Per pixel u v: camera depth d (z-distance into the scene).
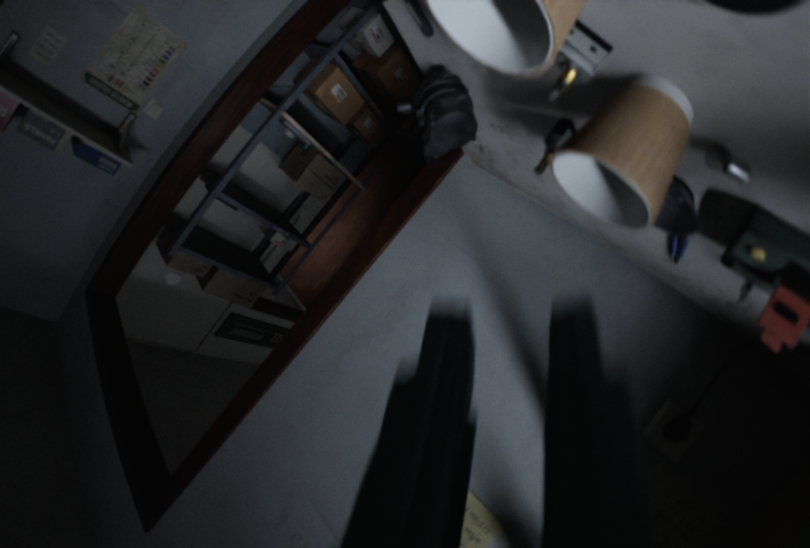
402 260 0.872
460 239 0.824
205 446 0.922
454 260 0.812
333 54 1.678
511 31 0.249
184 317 2.414
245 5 1.626
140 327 2.206
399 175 3.629
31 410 1.235
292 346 0.911
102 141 1.389
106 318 1.559
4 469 0.930
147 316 2.204
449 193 0.881
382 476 0.064
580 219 0.651
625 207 0.315
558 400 0.069
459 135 0.505
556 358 0.082
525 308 0.703
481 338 0.721
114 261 1.648
